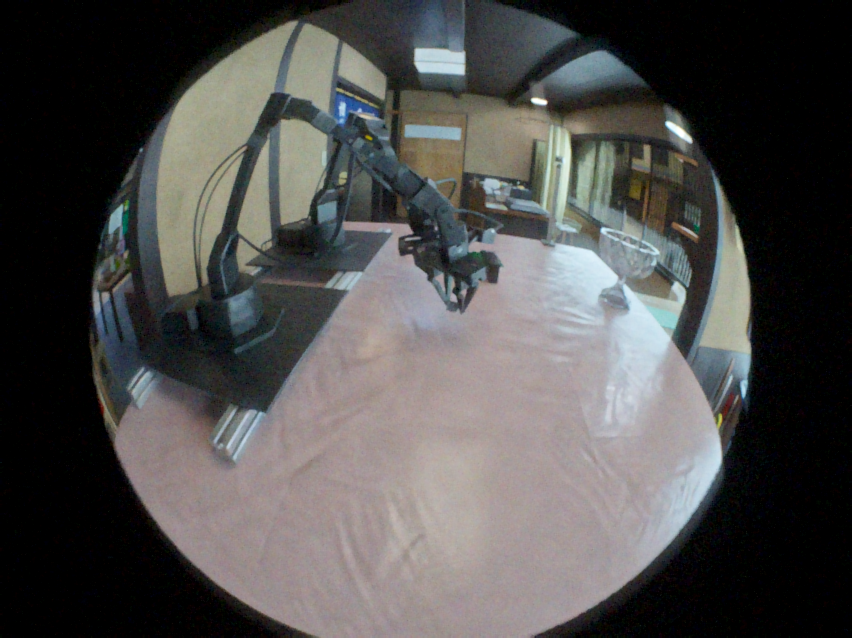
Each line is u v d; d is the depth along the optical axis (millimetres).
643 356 619
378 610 203
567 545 270
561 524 300
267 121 362
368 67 2554
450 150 4859
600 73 1501
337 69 1865
